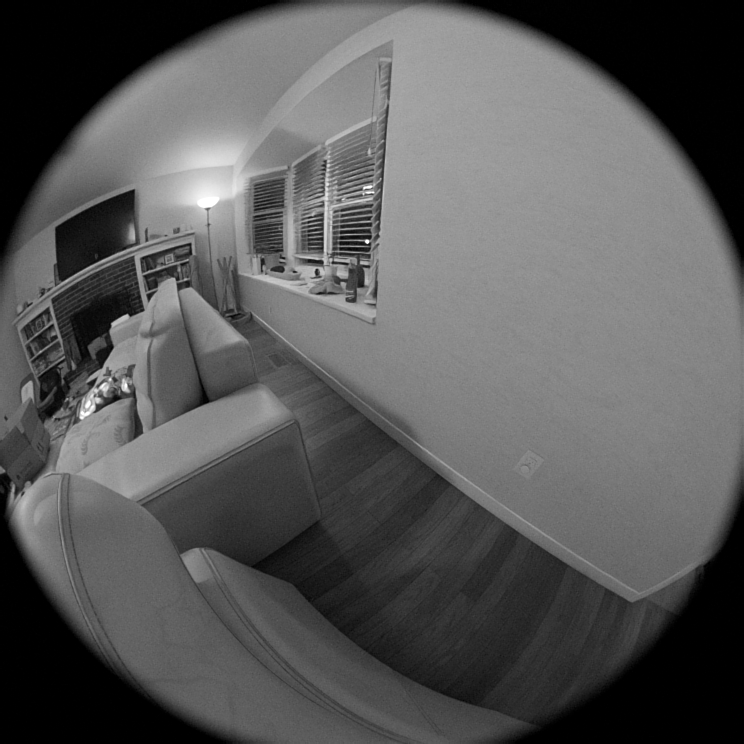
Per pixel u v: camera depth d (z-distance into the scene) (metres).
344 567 0.612
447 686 0.190
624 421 0.325
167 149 0.748
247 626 0.121
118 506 0.076
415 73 0.239
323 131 1.107
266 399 0.467
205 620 0.063
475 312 0.606
